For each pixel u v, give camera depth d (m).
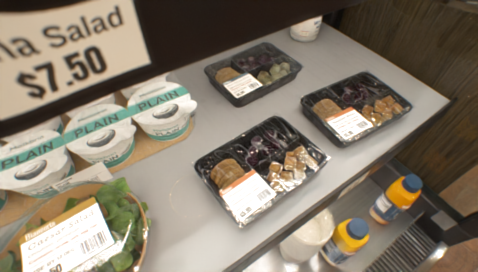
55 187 0.335
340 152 0.419
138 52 0.104
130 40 0.099
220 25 0.119
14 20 0.075
